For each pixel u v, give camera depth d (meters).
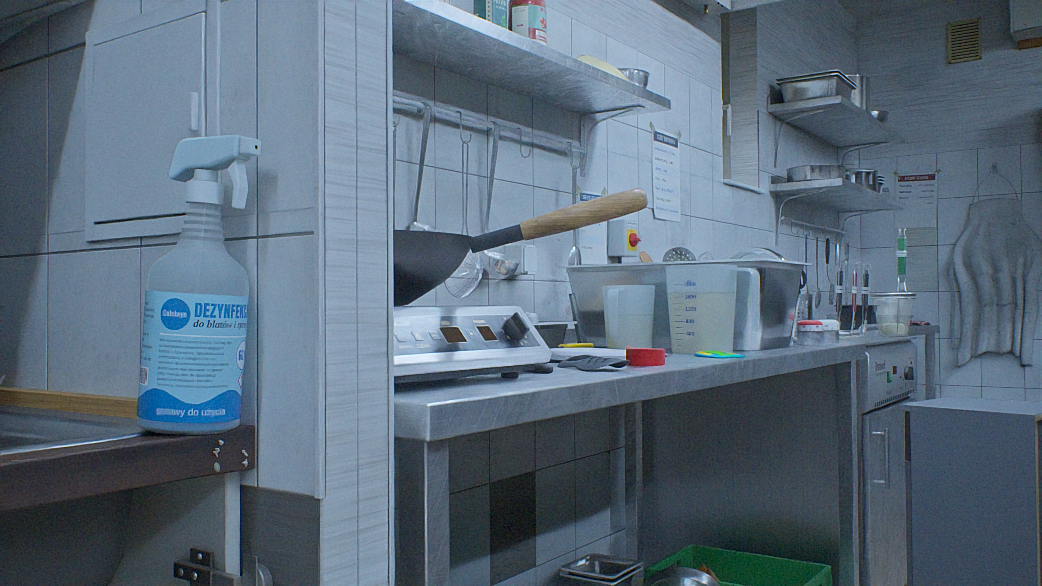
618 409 2.752
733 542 2.596
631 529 2.683
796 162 4.193
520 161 2.344
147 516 0.966
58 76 1.121
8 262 1.187
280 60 0.886
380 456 0.914
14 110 1.183
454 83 2.126
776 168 3.964
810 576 2.383
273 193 0.889
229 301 0.855
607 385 1.237
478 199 2.195
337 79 0.874
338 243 0.872
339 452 0.868
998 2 4.720
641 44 2.928
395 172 1.875
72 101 1.102
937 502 2.224
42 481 0.724
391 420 0.926
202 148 0.870
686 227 3.181
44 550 0.802
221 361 0.851
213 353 0.845
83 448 0.767
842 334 2.685
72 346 1.096
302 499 0.862
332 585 0.858
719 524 2.621
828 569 2.332
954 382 4.814
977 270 4.702
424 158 1.983
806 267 4.105
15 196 1.179
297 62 0.872
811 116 3.973
